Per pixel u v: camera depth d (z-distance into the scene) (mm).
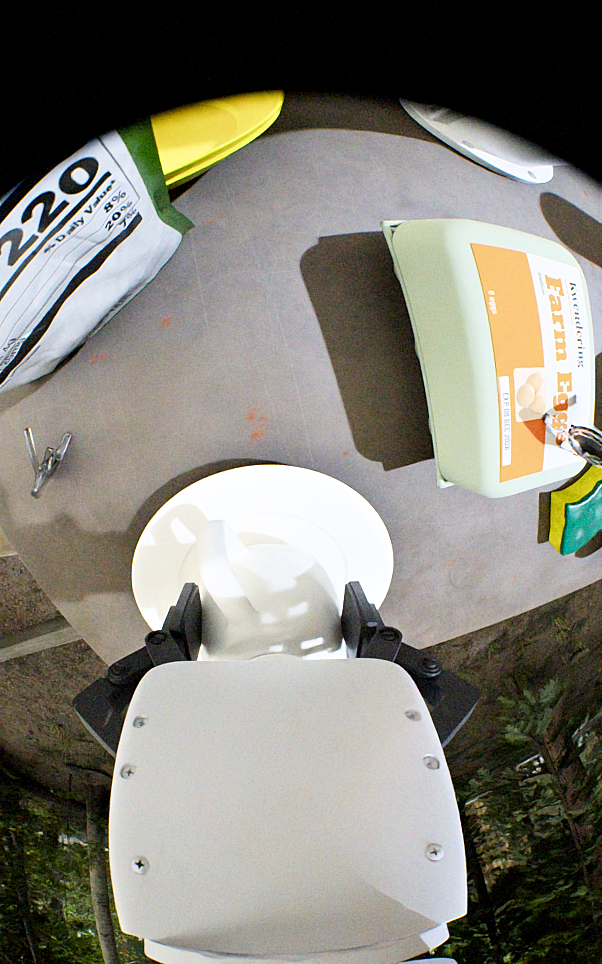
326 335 139
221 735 83
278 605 162
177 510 172
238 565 176
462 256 64
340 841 58
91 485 168
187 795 66
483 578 295
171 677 104
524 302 75
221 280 107
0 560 1080
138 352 124
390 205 78
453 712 114
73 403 130
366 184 66
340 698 99
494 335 88
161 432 159
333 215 84
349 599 171
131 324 111
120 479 171
